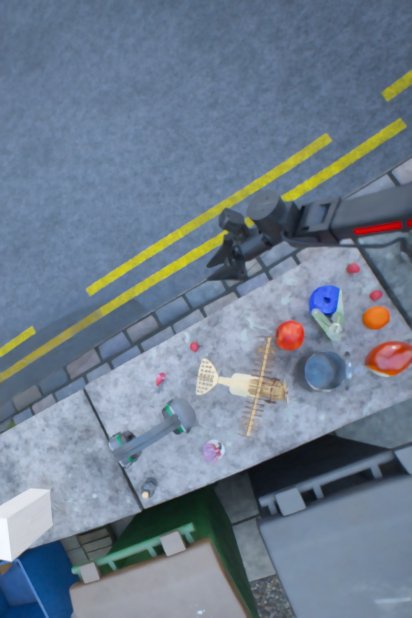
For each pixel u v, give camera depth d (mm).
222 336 794
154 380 871
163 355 858
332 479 680
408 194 383
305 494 776
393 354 601
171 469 863
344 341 679
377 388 655
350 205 442
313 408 715
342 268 671
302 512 683
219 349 798
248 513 1621
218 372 801
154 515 1344
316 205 485
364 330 660
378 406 656
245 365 773
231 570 889
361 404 670
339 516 637
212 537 833
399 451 614
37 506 936
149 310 1791
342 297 674
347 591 621
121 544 1180
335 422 695
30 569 1228
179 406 750
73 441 977
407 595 581
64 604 1284
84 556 1456
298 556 658
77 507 983
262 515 824
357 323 666
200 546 785
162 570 814
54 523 1019
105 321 1898
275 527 703
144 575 836
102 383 930
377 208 410
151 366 873
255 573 1610
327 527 642
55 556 1407
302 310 711
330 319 684
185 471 848
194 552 786
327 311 664
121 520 1916
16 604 1632
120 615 843
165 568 812
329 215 464
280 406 746
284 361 735
